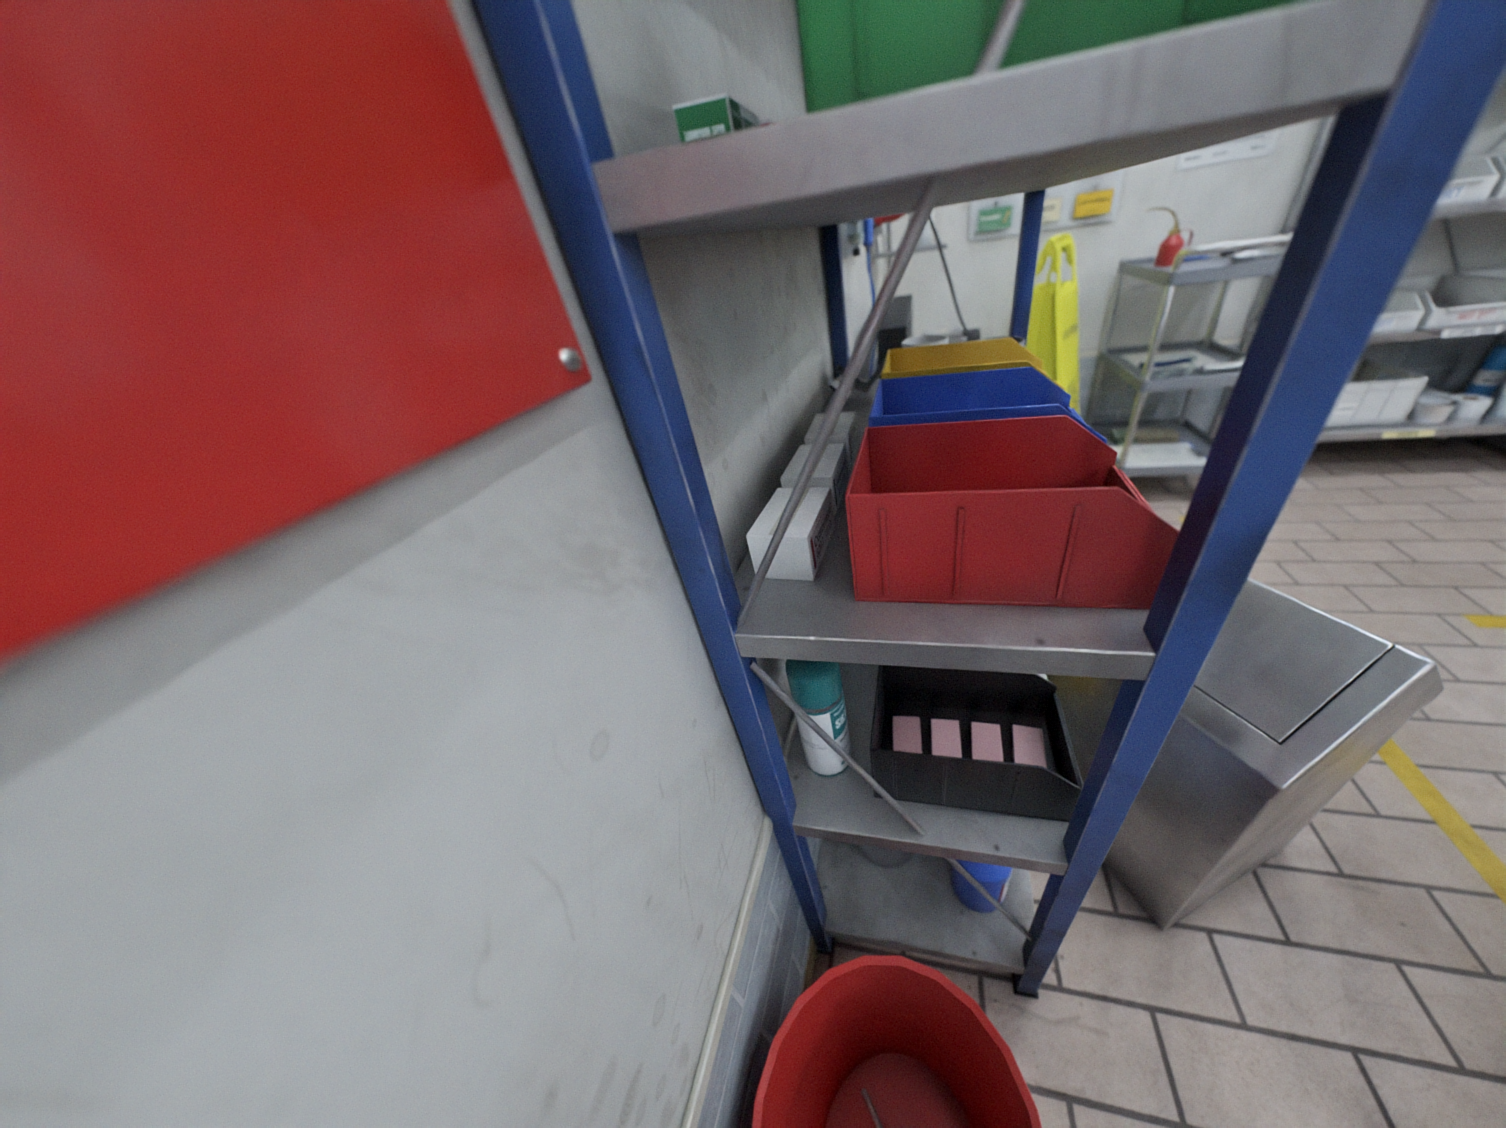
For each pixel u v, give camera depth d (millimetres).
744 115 307
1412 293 1589
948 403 612
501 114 215
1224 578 281
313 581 150
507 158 195
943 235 1989
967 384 594
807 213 340
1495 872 825
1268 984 750
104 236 100
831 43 218
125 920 116
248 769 136
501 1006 220
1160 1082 682
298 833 148
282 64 127
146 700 118
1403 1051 676
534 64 205
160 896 121
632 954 320
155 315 106
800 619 405
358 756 163
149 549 106
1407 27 156
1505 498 1652
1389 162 173
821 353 883
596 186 228
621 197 229
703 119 287
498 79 213
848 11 211
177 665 123
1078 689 823
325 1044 155
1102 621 357
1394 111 166
